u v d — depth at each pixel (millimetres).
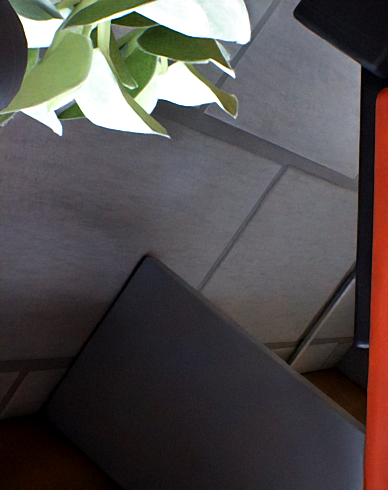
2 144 649
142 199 845
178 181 875
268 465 862
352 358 1771
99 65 288
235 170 952
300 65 922
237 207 1009
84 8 267
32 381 893
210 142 876
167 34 346
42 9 274
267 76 884
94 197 782
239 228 1053
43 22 296
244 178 979
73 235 793
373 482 564
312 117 1019
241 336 875
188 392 888
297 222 1172
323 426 847
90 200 780
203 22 249
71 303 861
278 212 1105
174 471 890
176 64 372
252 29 810
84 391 921
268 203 1066
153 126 297
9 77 106
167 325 897
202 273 1045
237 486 870
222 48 388
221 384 879
